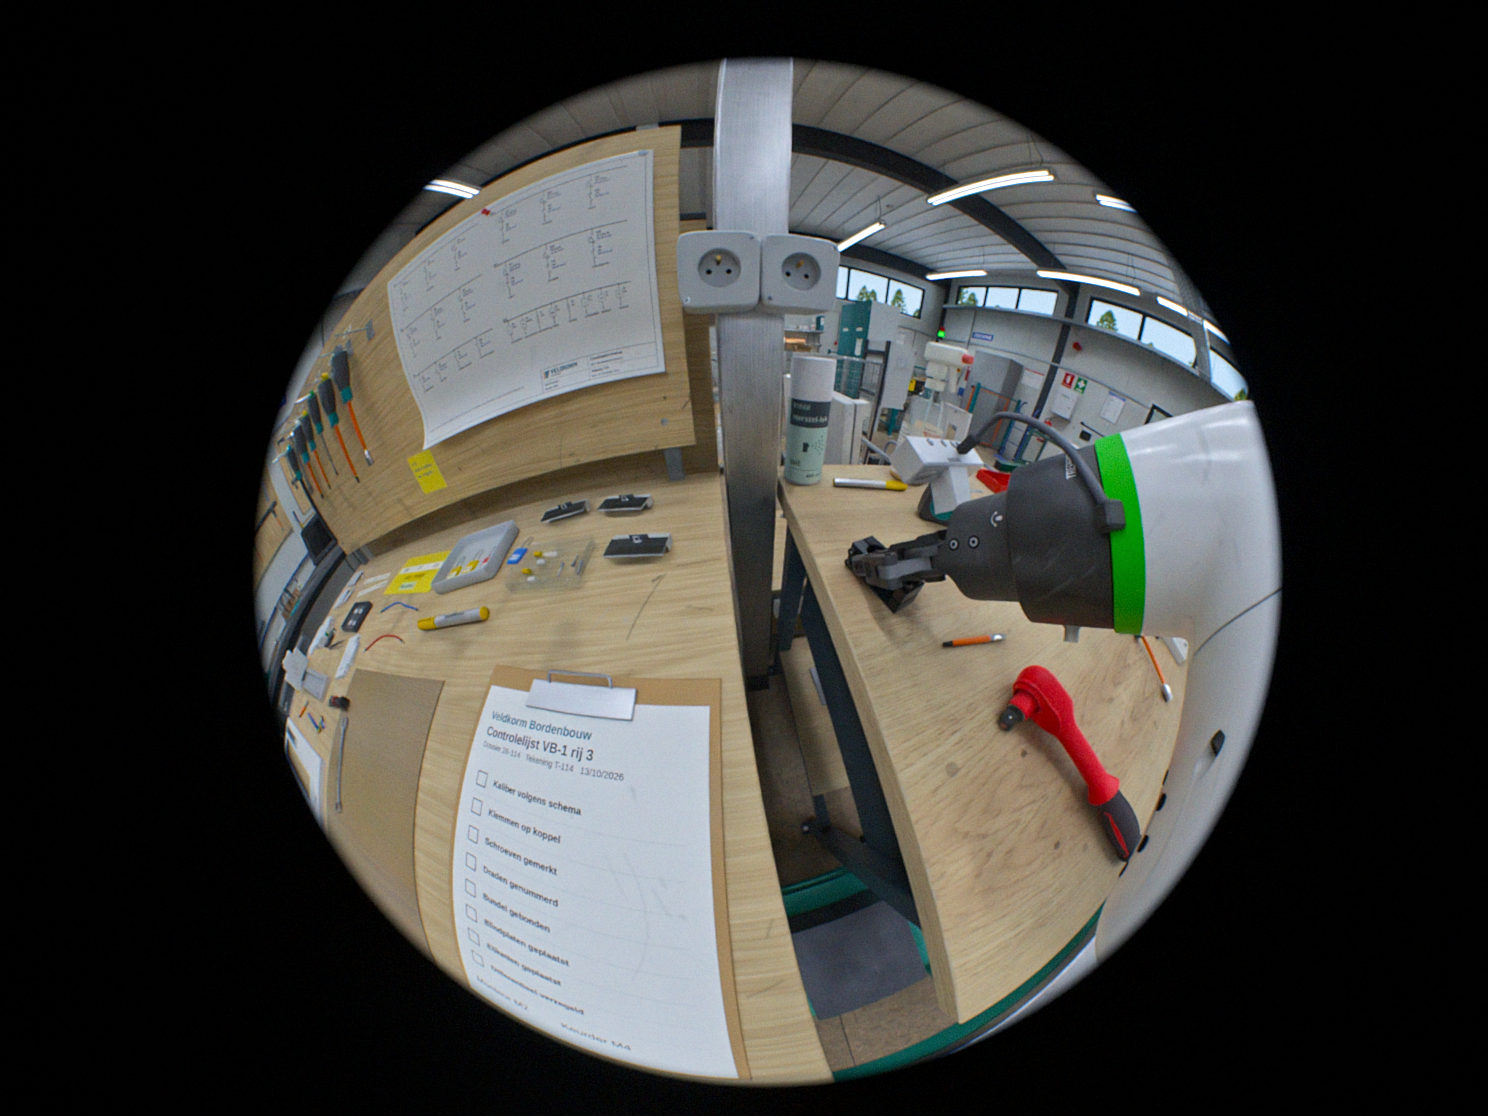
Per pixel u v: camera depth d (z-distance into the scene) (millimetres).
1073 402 2068
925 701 188
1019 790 122
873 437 3338
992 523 122
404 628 170
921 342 4512
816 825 588
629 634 207
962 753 154
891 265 3120
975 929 53
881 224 1553
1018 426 3314
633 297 189
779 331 242
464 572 237
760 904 83
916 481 164
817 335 4347
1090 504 63
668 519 321
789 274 168
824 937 262
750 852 106
